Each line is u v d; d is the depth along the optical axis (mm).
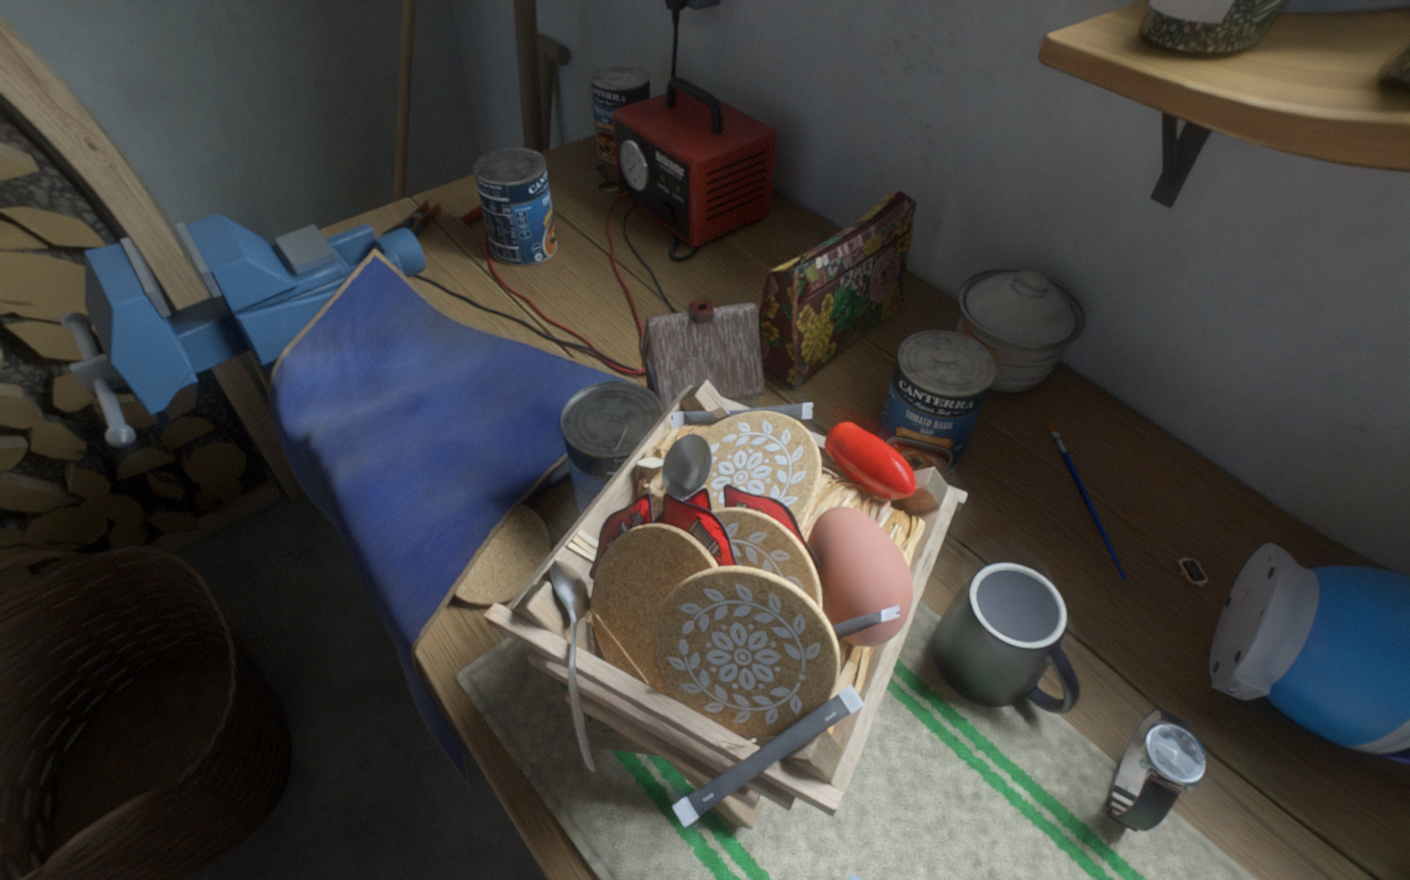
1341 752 546
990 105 761
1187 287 685
